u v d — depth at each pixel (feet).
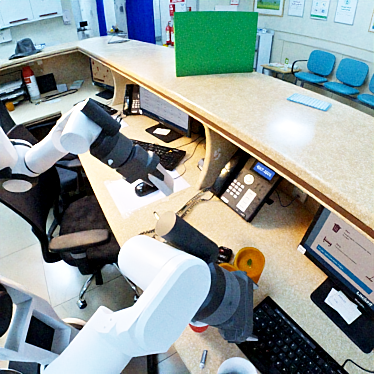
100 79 6.078
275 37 13.500
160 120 4.241
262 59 14.101
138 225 2.742
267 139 1.582
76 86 6.983
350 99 10.163
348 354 1.566
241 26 2.525
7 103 5.908
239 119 1.825
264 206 2.908
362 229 1.102
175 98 2.352
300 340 1.638
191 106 2.149
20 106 6.212
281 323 1.761
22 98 6.233
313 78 11.029
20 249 5.459
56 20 11.928
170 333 0.745
